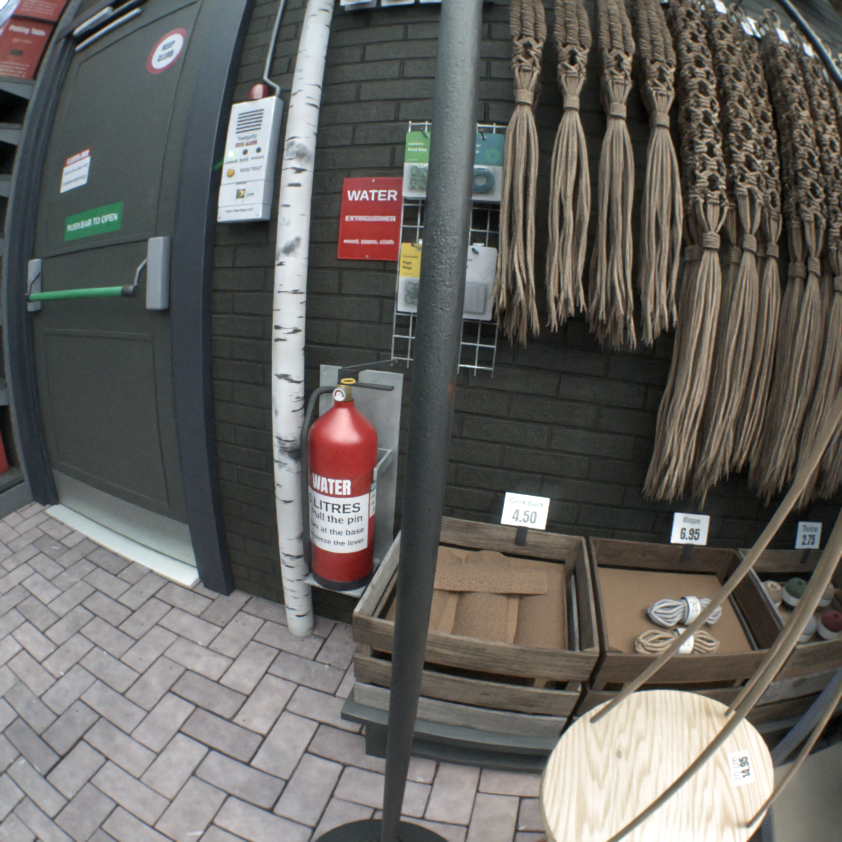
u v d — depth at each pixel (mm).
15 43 740
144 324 1239
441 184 186
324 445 952
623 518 1028
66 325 1345
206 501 1257
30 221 1256
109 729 708
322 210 1004
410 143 841
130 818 474
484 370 1018
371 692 750
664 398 857
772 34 473
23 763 438
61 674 807
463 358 1022
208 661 1059
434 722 741
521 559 1024
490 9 767
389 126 914
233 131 945
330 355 1094
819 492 734
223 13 844
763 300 721
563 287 778
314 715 948
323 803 686
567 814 254
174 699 889
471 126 179
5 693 621
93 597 1169
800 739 421
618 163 694
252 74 937
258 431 1201
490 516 1107
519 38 668
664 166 668
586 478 1026
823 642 509
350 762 816
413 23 819
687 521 942
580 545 976
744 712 168
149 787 593
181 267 1076
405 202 958
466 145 181
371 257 1004
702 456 791
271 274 1075
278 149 984
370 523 1050
